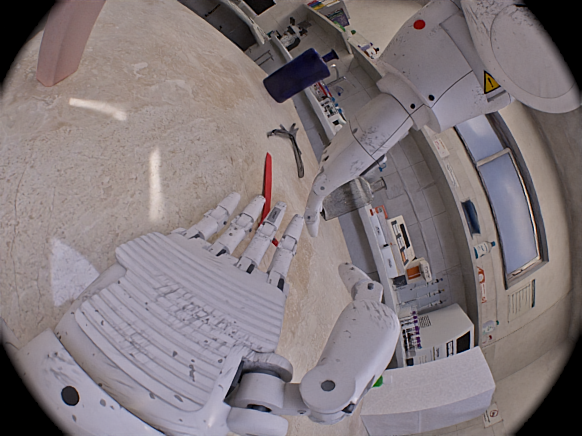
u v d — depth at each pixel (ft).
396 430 0.694
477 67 0.184
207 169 0.629
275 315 0.212
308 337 0.763
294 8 4.558
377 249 2.054
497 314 2.186
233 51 1.293
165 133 0.498
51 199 0.166
